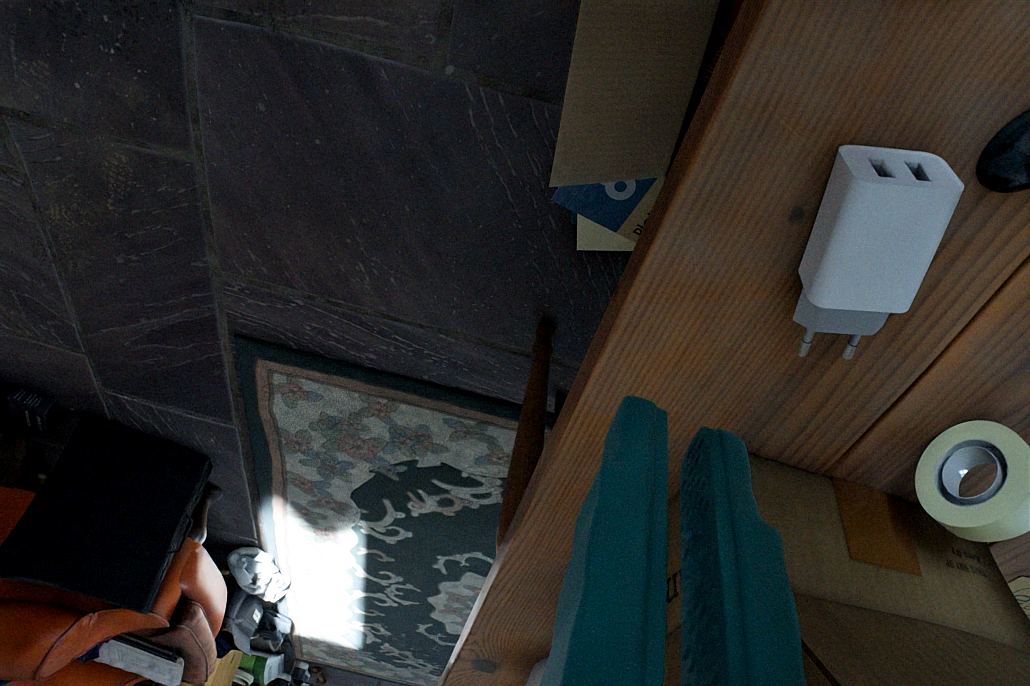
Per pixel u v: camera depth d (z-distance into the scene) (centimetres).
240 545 224.1
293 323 138.8
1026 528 25.3
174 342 148.8
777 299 25.2
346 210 115.6
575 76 61.4
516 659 57.8
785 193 22.0
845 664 21.2
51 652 146.5
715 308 25.9
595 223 106.6
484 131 101.2
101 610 158.2
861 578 28.5
